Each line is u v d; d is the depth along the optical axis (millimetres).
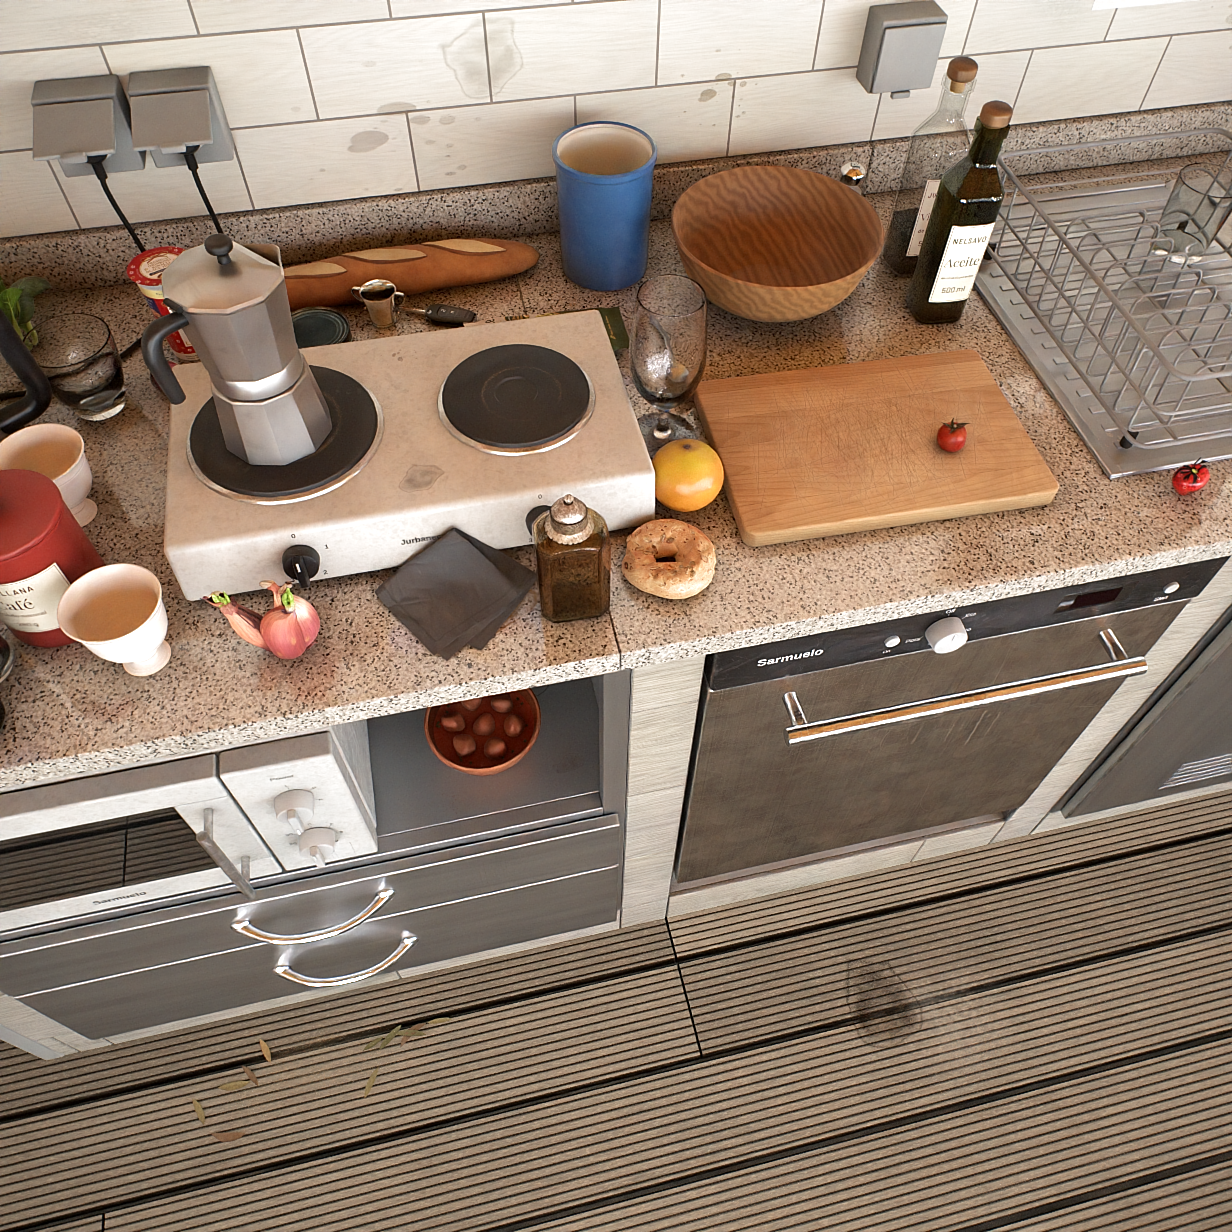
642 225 1180
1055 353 1176
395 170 1199
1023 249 1179
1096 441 1085
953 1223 1434
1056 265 1274
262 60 1068
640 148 1167
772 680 1073
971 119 1325
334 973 1458
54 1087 1516
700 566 943
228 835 1078
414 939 1409
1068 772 1561
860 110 1277
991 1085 1541
